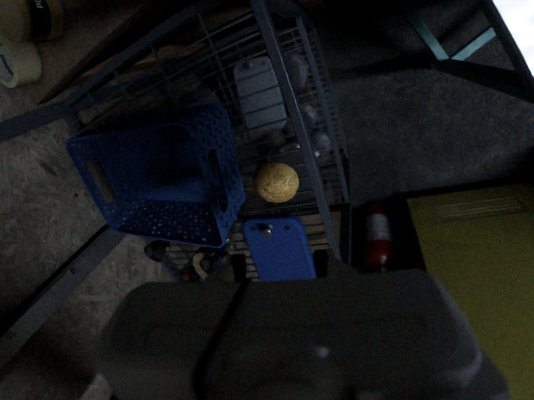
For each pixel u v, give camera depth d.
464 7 0.713
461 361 0.082
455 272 0.732
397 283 0.132
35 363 0.364
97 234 0.533
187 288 0.147
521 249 0.680
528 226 0.733
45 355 0.382
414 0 0.756
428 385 0.080
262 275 0.548
